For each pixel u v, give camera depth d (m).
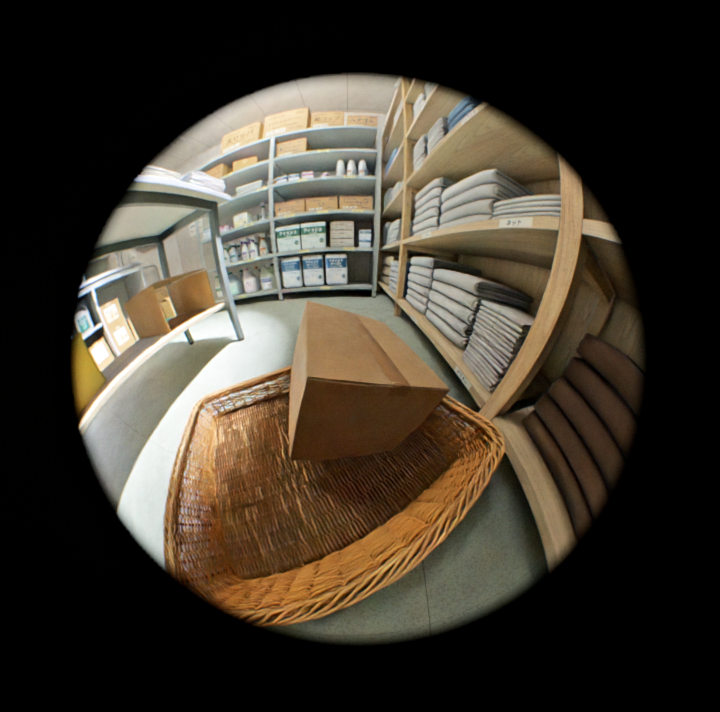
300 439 0.190
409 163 0.474
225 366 0.580
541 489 0.111
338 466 0.292
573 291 0.094
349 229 1.163
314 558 0.137
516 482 0.214
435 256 1.096
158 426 0.276
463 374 0.377
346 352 0.200
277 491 0.232
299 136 0.531
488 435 0.209
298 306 1.283
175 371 0.523
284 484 0.250
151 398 0.356
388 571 0.076
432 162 0.316
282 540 0.154
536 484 0.122
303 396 0.145
